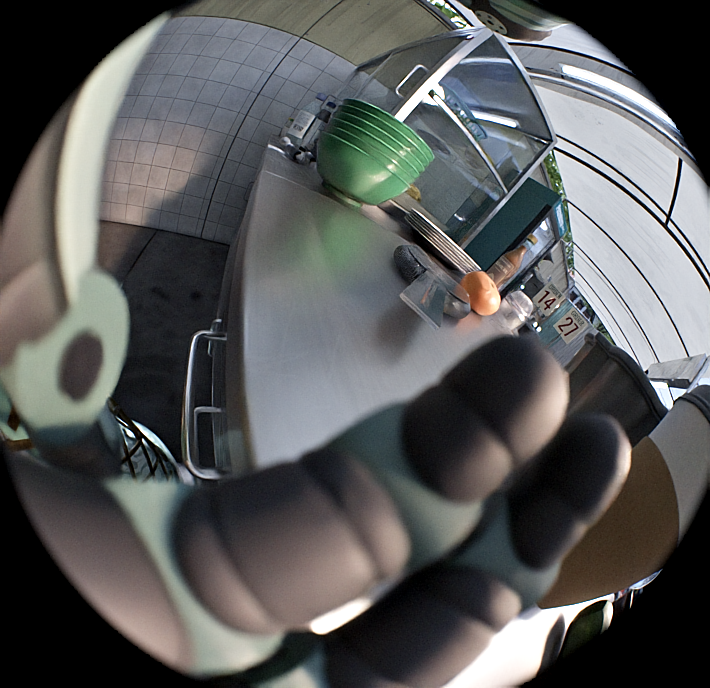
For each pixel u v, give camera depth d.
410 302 0.104
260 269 0.088
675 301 0.645
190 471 0.105
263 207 0.131
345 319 0.100
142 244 0.919
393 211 0.506
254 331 0.067
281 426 0.053
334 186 0.282
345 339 0.091
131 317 0.692
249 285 0.078
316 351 0.077
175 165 0.820
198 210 1.126
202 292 1.045
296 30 0.393
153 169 0.752
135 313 0.715
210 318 0.988
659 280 0.837
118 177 0.625
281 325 0.075
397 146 0.220
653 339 1.367
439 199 1.663
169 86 0.382
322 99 0.434
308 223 0.154
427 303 0.119
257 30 0.314
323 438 0.057
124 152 0.532
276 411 0.055
